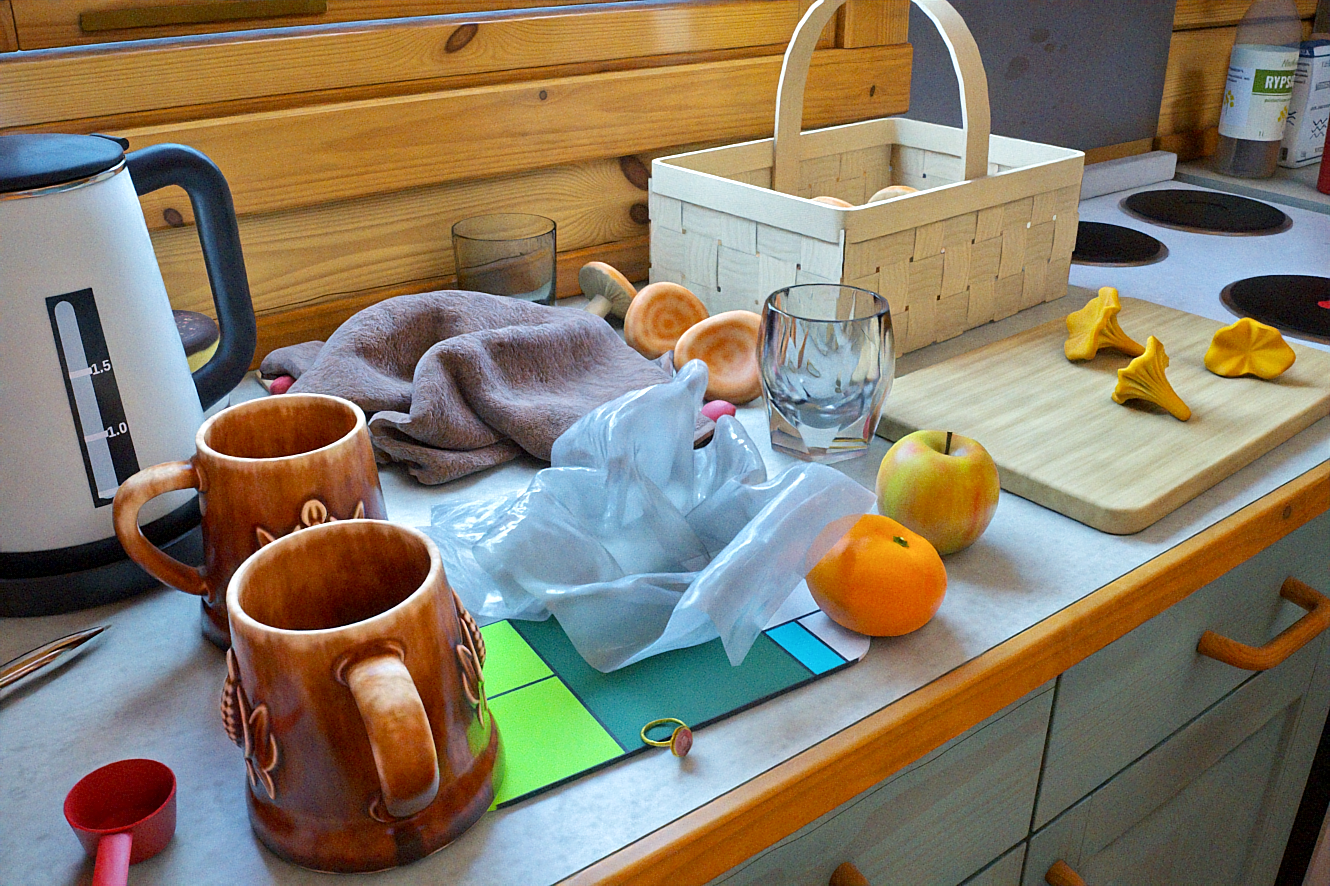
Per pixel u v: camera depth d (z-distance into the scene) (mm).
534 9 1025
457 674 451
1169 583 653
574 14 984
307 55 860
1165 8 1473
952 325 962
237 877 442
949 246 926
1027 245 1000
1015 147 1066
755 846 494
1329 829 1057
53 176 554
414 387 737
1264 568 787
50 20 793
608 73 1003
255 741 435
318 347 863
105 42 820
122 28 823
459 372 753
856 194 1162
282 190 864
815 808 511
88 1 803
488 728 482
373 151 896
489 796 468
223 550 553
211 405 724
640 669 558
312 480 542
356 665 406
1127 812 787
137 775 468
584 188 1047
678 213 966
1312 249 1248
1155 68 1503
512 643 577
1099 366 868
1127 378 790
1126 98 1486
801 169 1098
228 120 825
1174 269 1176
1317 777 1061
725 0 1104
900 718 531
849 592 563
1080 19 1377
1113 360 879
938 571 575
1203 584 683
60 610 600
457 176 946
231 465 534
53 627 591
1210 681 796
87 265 574
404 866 449
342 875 444
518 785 486
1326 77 1541
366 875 445
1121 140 1510
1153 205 1380
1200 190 1486
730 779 494
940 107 1282
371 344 786
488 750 475
